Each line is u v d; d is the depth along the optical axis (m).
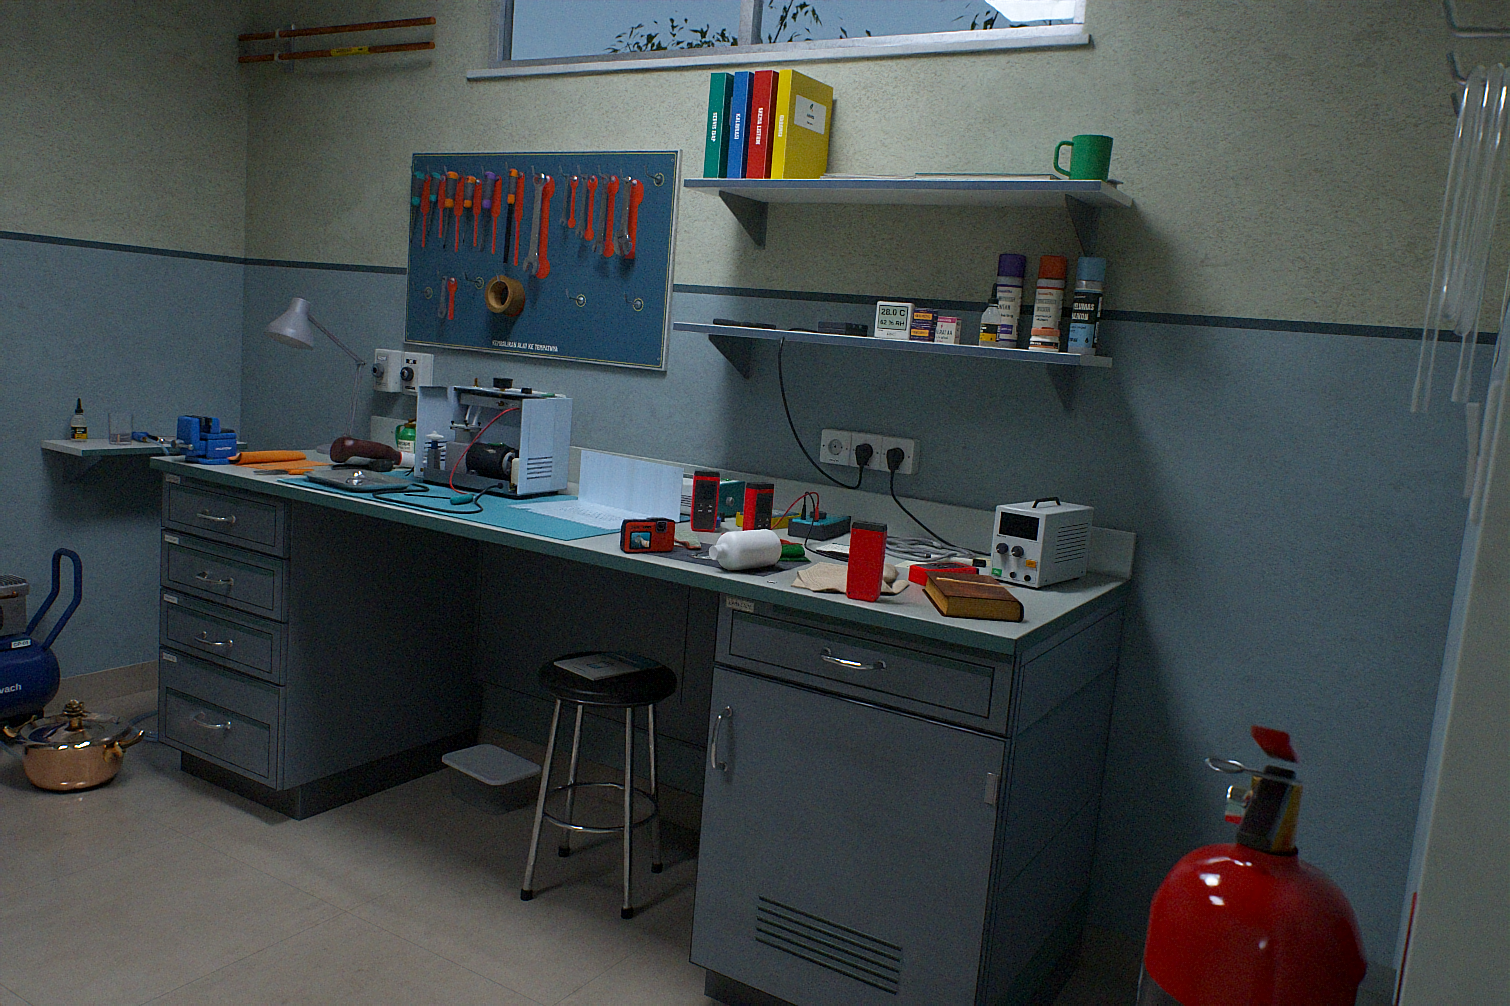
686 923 2.724
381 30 3.646
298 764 3.057
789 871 2.223
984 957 2.041
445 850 2.990
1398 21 2.238
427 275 3.596
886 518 2.839
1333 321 2.332
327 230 3.840
